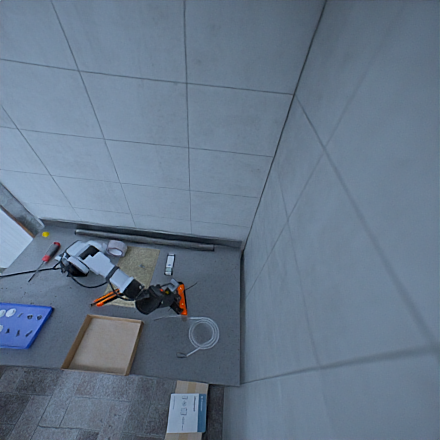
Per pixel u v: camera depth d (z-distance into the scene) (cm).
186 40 49.6
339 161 31.4
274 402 47.0
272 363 50.7
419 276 17.8
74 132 70.7
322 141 37.5
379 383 20.7
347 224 27.8
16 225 106.7
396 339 19.3
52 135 72.4
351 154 28.6
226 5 44.8
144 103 61.4
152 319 84.6
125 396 130.3
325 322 30.4
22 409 125.2
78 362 73.6
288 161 55.8
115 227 107.7
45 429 120.4
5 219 103.4
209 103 59.8
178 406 117.0
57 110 65.5
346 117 30.8
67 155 78.3
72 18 48.9
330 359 28.4
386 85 24.0
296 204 46.7
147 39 50.1
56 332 79.5
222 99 58.7
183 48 50.8
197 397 119.9
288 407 39.8
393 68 23.4
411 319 18.1
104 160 78.5
